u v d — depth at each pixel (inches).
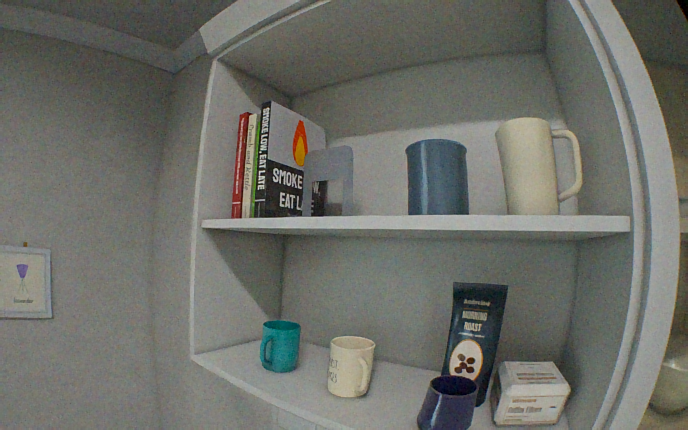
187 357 48.00
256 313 31.01
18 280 36.67
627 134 5.50
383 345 25.36
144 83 54.84
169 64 57.85
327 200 30.78
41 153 39.97
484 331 14.98
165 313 53.69
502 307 14.92
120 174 52.78
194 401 46.50
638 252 5.28
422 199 16.96
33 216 39.55
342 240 29.31
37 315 38.71
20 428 31.20
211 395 43.09
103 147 49.59
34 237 39.74
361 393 18.37
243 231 29.66
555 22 9.65
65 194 44.31
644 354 3.77
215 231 27.12
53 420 37.57
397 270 25.26
